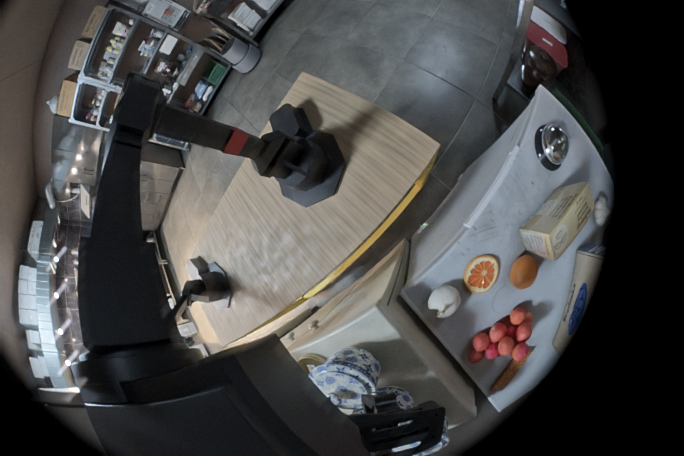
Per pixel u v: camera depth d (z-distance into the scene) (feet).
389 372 0.601
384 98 3.767
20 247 2.725
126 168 0.255
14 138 2.339
